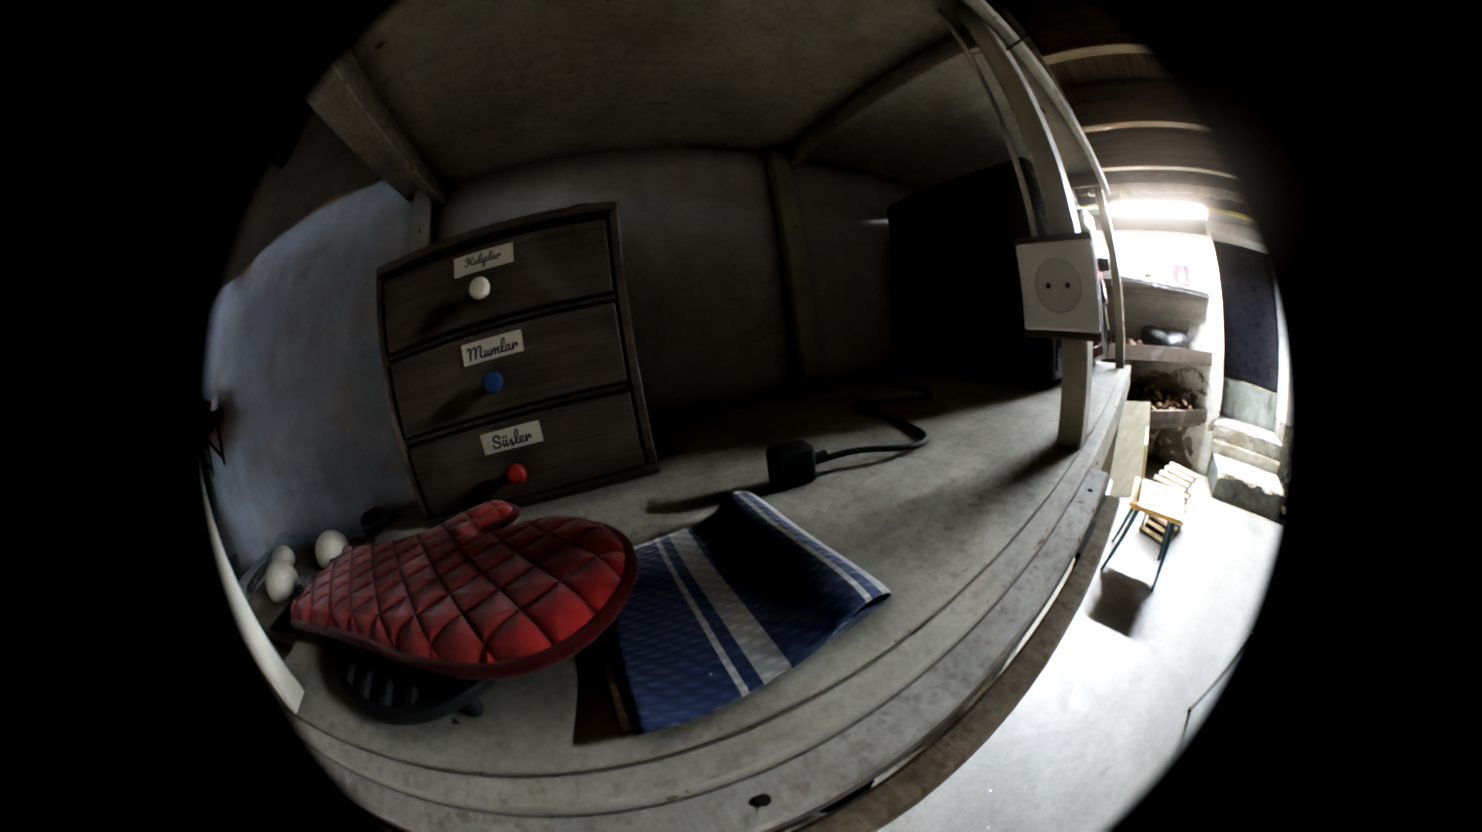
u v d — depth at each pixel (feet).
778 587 0.525
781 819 0.173
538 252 0.892
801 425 1.540
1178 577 1.453
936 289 2.078
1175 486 2.047
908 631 0.404
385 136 0.416
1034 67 0.472
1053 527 0.504
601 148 1.505
